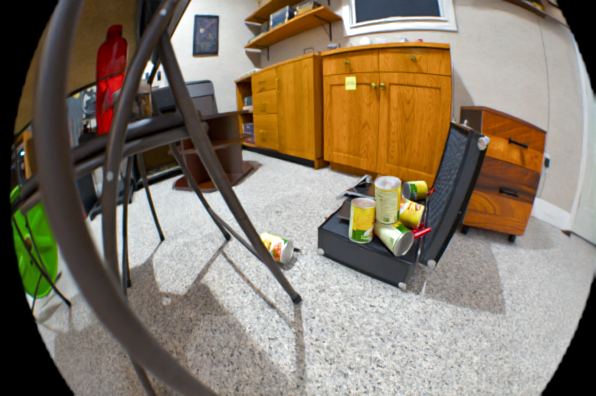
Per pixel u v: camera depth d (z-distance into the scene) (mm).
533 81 414
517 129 375
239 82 2046
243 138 1346
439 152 833
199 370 263
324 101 1275
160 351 59
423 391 203
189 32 1428
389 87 938
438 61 689
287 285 412
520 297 263
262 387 259
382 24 1108
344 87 1140
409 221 535
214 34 1646
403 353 304
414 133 910
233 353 324
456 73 875
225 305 448
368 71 988
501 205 488
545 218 498
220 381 254
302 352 342
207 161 225
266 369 299
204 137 214
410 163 973
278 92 1520
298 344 361
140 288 424
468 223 596
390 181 487
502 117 408
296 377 286
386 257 486
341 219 661
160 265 544
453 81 873
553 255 268
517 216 442
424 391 202
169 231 745
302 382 276
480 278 420
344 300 472
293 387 265
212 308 432
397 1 970
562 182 339
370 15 1170
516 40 407
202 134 211
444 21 775
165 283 475
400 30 1042
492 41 575
